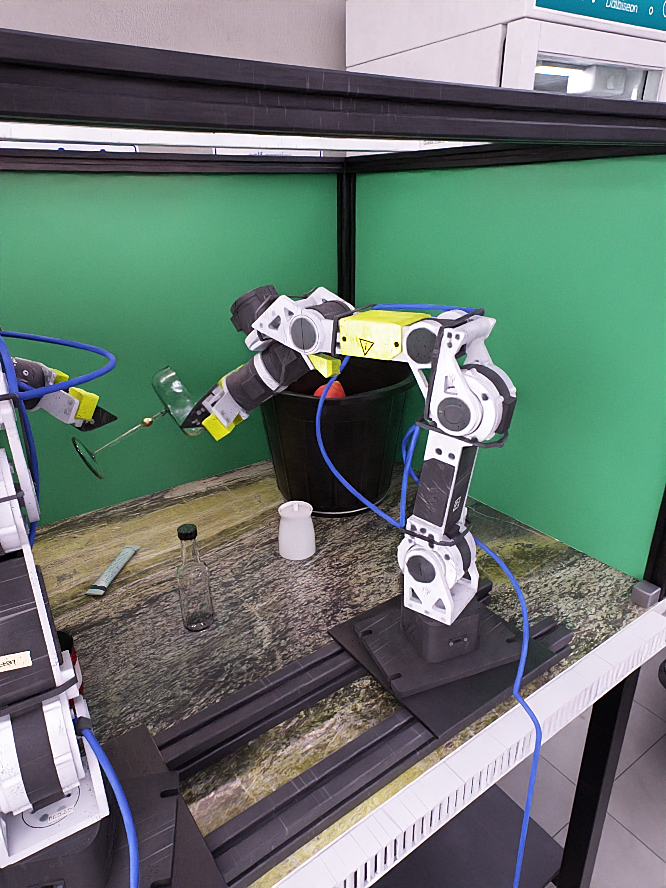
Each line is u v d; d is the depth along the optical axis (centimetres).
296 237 124.9
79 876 47.5
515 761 70.4
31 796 44.8
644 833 149.6
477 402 57.8
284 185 119.7
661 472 87.4
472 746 67.6
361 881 57.6
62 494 113.6
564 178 88.4
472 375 58.1
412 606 71.3
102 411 69.5
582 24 140.2
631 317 85.3
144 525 112.7
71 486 114.1
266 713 68.2
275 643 82.7
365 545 105.0
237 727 66.1
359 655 73.9
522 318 100.1
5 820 47.5
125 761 61.0
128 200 103.8
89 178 99.3
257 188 116.6
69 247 100.8
